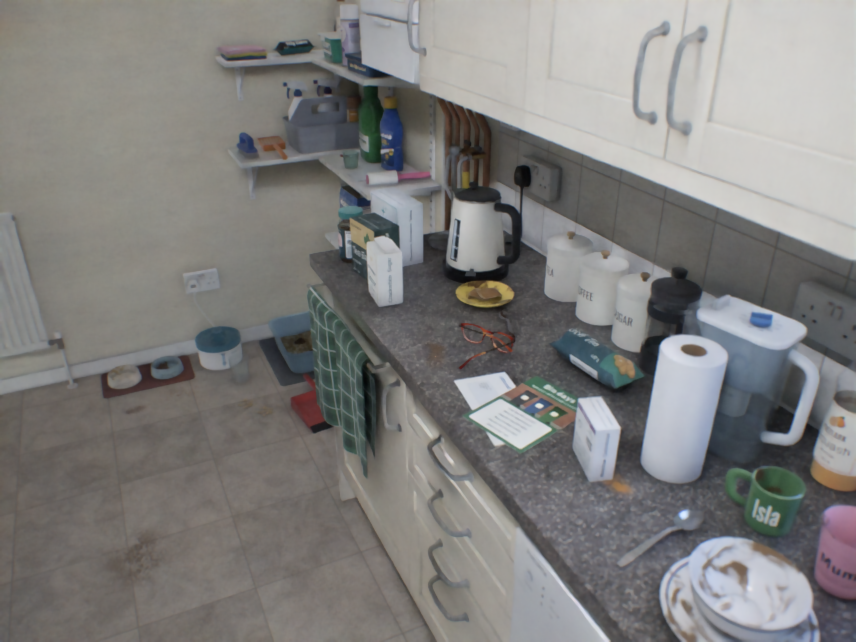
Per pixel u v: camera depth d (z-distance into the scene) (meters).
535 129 1.380
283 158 2.832
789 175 0.886
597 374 1.401
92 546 2.250
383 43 2.014
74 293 2.977
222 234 3.145
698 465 1.153
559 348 1.486
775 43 0.873
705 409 1.093
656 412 1.133
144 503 2.426
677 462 1.140
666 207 1.535
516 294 1.789
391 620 2.007
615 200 1.686
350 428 1.851
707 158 1.001
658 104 1.066
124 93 2.736
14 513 2.379
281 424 2.829
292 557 2.214
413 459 1.645
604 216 1.736
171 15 2.691
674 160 1.060
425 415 1.532
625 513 1.101
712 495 1.136
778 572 0.932
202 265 3.166
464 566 1.504
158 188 2.943
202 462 2.620
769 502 1.028
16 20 2.486
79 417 2.868
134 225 2.965
